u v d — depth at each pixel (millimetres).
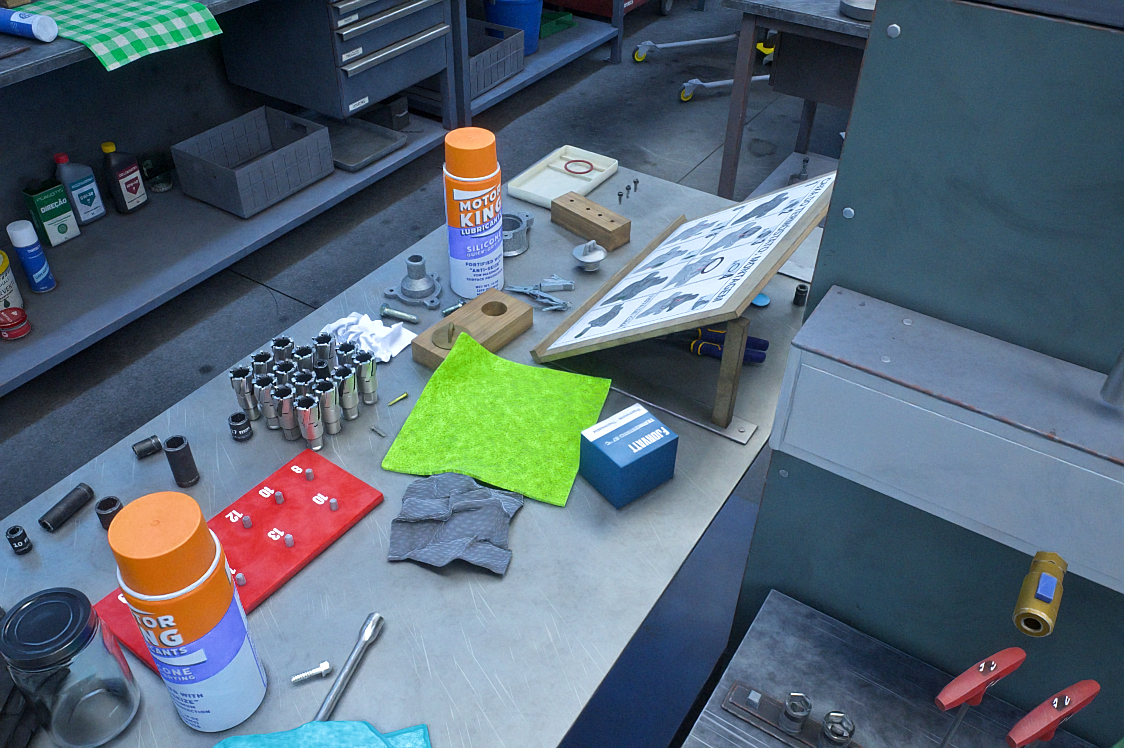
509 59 3783
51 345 2382
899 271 761
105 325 2454
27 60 1987
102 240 2783
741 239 1290
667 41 4710
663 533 1045
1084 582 826
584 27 4339
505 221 1516
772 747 890
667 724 1593
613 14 4317
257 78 3075
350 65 2856
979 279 727
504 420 1180
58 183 2696
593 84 4251
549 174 1710
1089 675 879
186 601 730
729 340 1096
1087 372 713
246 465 1113
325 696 878
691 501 1084
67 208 2739
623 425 1081
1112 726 897
